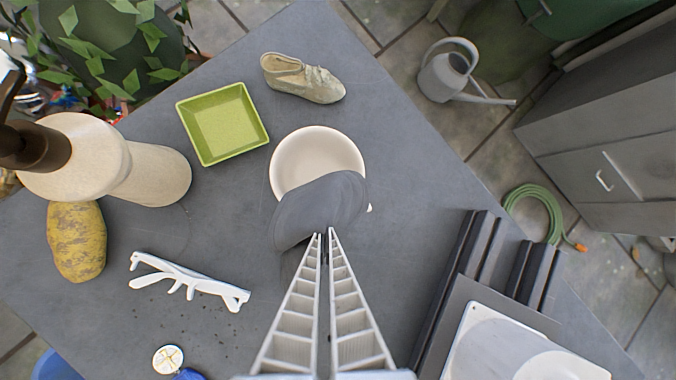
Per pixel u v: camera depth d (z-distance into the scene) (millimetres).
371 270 324
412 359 317
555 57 1397
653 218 1073
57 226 234
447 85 1087
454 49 1279
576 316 378
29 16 321
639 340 1347
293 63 288
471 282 298
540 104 1297
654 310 1385
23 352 842
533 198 1293
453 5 1302
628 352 1326
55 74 370
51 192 159
